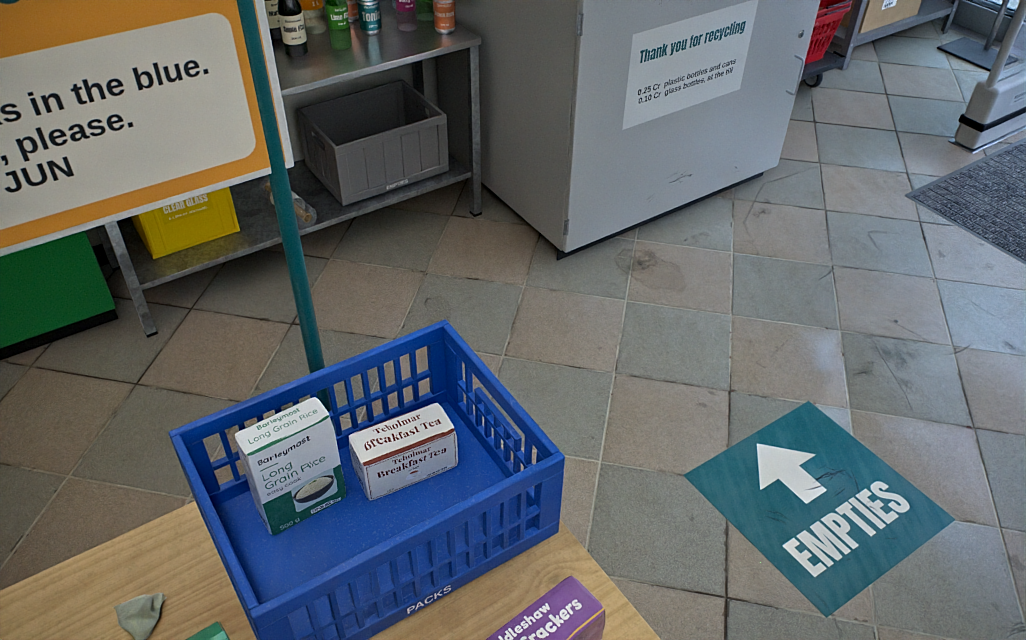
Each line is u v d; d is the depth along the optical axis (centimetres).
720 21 255.7
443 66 299.9
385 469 115.2
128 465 220.3
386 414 126.3
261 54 87.6
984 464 225.4
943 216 309.4
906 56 408.6
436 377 127.4
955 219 307.5
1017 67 340.5
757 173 314.6
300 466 108.8
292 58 248.3
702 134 282.4
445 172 292.9
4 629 104.5
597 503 214.1
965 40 420.4
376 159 273.2
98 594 108.1
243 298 269.8
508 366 249.3
